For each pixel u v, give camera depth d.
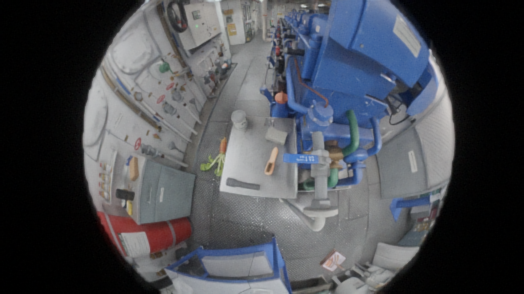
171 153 1.164
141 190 0.435
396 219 0.776
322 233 0.978
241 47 3.293
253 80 2.154
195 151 1.470
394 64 0.118
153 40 0.409
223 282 0.271
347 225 0.979
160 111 0.912
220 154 1.369
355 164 0.664
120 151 0.392
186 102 1.339
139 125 0.631
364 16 0.062
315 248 0.890
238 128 0.618
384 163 1.158
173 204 0.779
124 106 0.397
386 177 1.061
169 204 0.723
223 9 1.944
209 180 1.298
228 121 1.691
